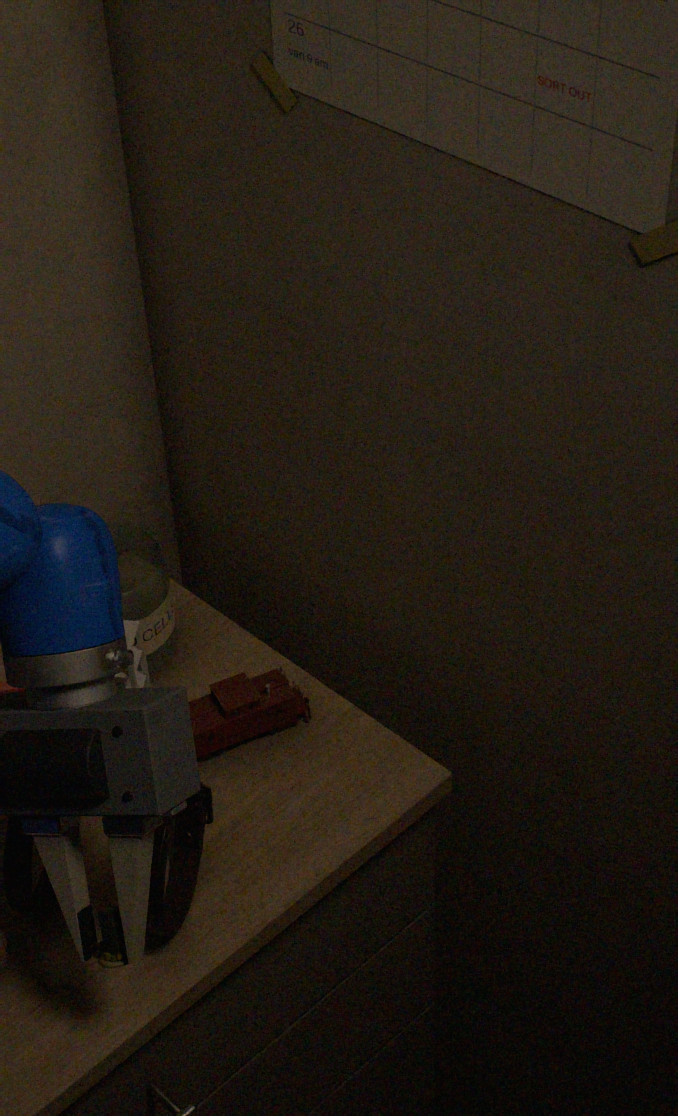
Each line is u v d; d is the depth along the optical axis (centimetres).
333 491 131.5
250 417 135.5
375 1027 142.3
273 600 147.9
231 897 121.4
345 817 125.2
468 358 110.8
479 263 105.3
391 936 136.0
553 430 107.8
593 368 102.1
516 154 97.8
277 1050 132.3
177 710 104.3
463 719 133.7
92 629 102.9
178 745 104.1
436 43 98.3
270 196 118.5
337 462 129.0
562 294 100.9
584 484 108.1
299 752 130.5
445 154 102.6
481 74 96.8
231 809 127.3
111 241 133.7
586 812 126.8
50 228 129.0
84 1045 114.2
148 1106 123.0
